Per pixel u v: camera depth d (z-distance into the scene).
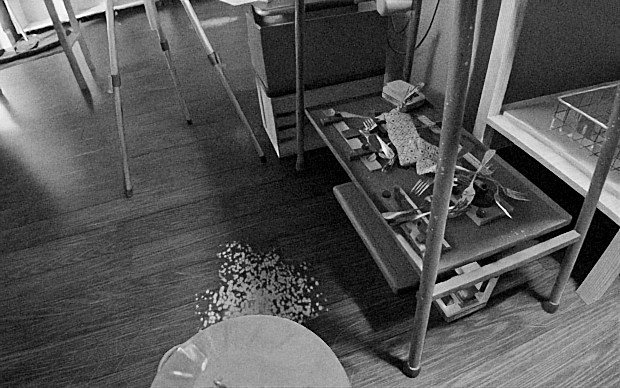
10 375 0.788
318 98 1.295
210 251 1.063
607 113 0.996
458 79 0.408
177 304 0.932
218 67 1.149
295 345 0.486
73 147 1.584
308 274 0.978
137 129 1.656
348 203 1.128
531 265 0.946
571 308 0.838
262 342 0.478
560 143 0.891
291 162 1.374
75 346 0.849
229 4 3.450
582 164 0.822
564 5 1.027
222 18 3.051
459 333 0.821
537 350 0.770
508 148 1.354
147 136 1.599
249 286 0.960
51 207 1.269
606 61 1.249
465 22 0.373
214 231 1.124
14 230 1.187
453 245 0.696
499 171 0.855
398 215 0.716
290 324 0.529
